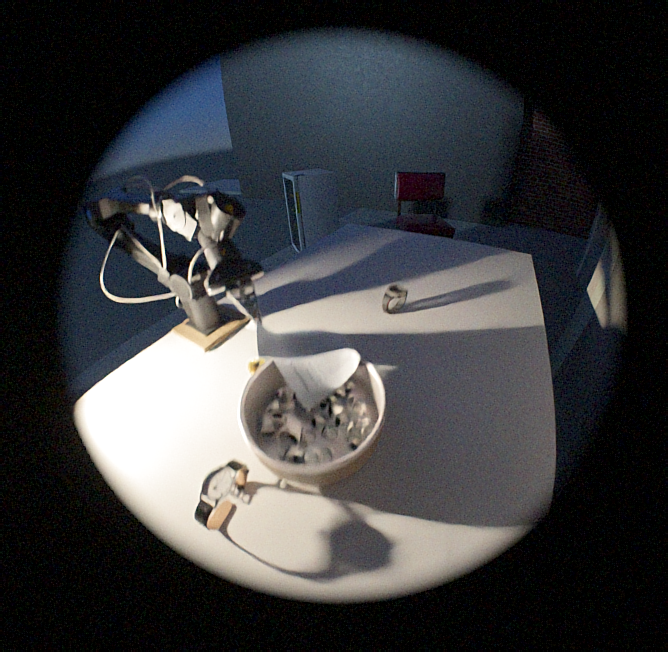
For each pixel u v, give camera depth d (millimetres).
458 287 736
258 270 455
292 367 405
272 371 418
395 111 3430
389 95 3339
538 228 3613
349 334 583
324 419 404
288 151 4656
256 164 5186
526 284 742
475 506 295
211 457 361
